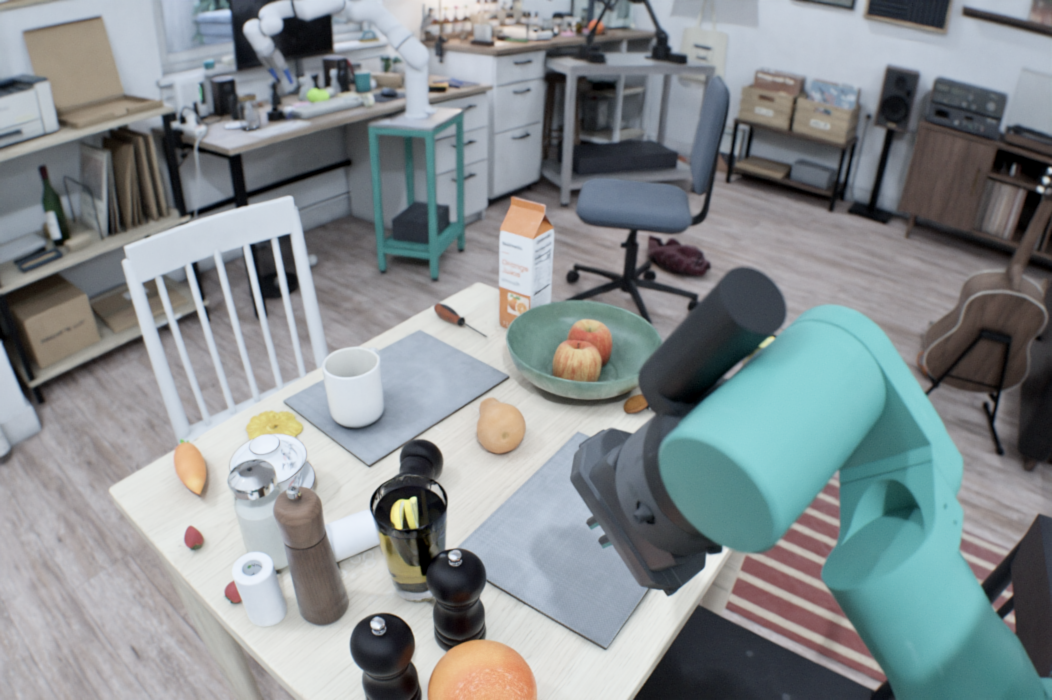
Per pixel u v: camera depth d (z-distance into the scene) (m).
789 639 1.494
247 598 0.639
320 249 3.281
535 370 0.975
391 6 3.384
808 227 3.818
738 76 4.426
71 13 2.113
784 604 1.577
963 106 3.248
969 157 3.332
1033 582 0.597
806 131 3.954
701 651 0.977
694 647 0.983
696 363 0.313
